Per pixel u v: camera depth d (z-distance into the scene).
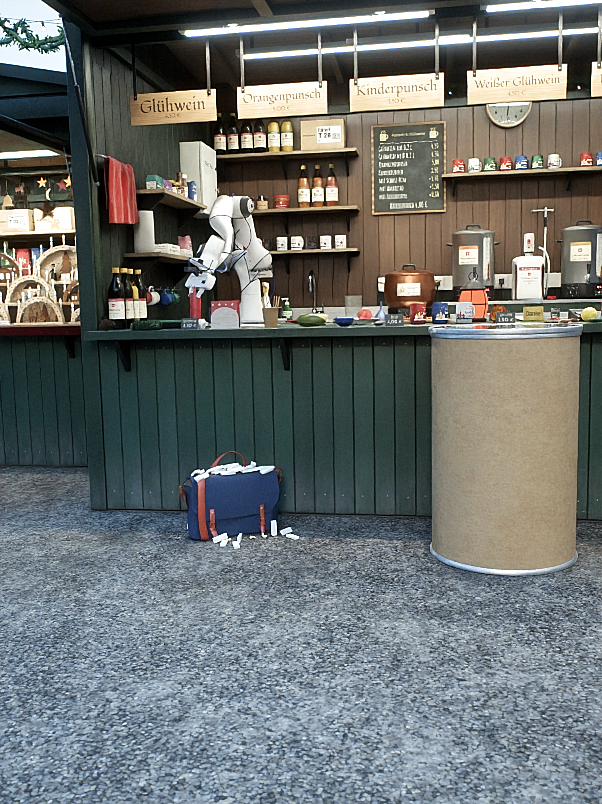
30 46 9.860
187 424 3.856
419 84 3.732
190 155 5.265
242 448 3.824
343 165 5.694
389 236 5.702
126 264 4.355
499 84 3.673
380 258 5.731
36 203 7.385
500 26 4.815
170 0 3.350
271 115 3.864
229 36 3.858
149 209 4.534
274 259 5.861
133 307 4.068
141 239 4.361
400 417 3.678
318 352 3.705
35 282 5.331
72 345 4.940
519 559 2.921
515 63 5.430
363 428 3.714
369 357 3.668
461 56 5.305
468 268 5.333
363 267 5.759
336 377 3.705
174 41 3.912
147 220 4.358
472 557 2.978
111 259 4.154
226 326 3.676
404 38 4.685
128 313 4.043
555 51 5.237
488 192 5.551
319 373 3.717
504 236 5.570
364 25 3.747
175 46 5.065
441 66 5.490
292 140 5.629
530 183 5.497
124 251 4.327
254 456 3.822
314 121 5.511
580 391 3.530
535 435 2.868
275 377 3.754
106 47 3.979
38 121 4.826
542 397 2.857
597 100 5.361
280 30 3.807
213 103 3.904
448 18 3.679
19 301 5.325
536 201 5.505
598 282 5.226
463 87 5.367
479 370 2.879
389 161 5.626
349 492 3.763
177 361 3.825
